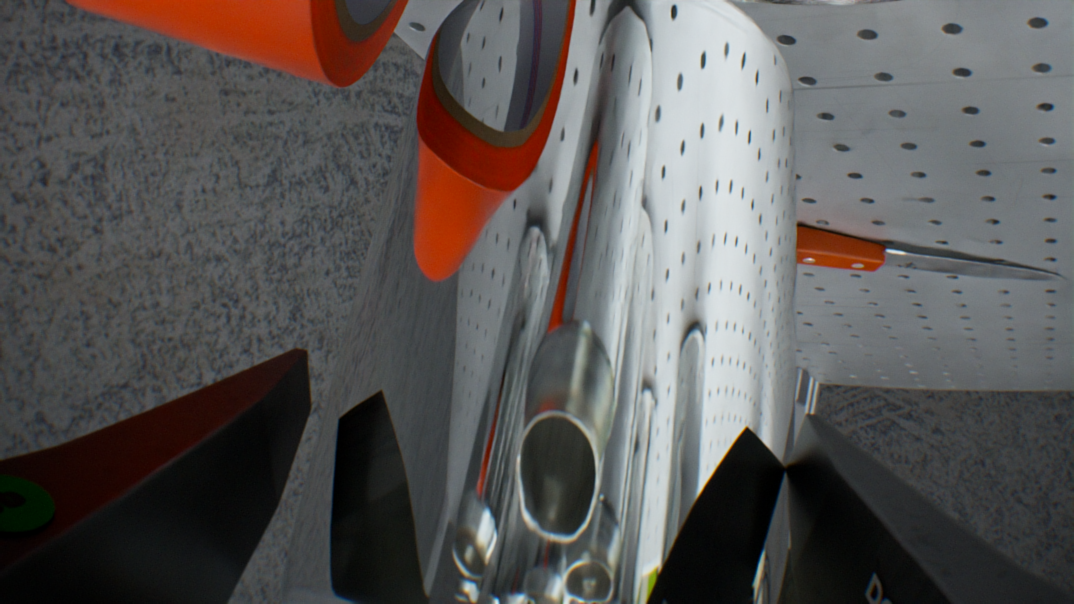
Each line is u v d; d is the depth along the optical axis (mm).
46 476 60
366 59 164
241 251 267
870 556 73
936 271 407
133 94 237
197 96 257
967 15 241
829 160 340
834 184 358
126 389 224
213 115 262
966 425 617
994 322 472
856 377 655
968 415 620
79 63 223
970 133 296
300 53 129
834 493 84
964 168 319
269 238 277
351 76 155
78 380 211
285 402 95
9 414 190
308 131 295
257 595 250
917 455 623
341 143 308
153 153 242
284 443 95
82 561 55
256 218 273
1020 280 406
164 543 68
